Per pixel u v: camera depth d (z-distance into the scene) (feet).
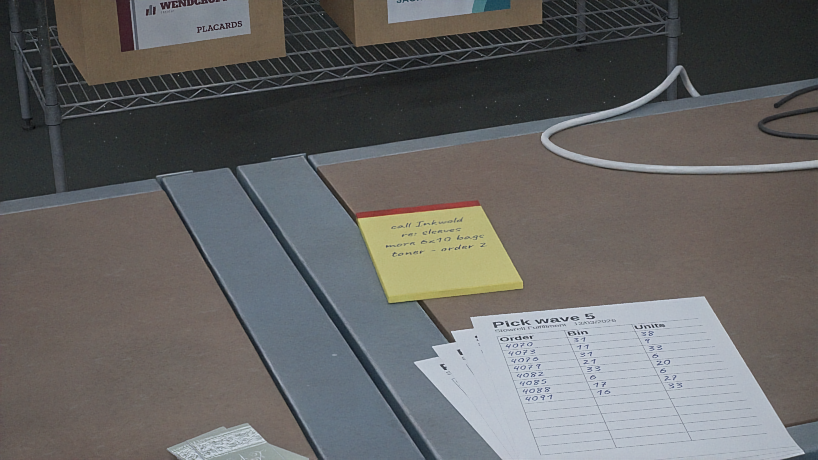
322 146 15.394
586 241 6.315
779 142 7.053
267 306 5.968
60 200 6.815
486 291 5.989
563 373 5.474
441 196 6.708
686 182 6.740
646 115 7.373
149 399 5.440
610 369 5.485
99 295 6.078
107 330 5.850
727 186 6.694
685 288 5.965
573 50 17.338
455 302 5.936
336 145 15.403
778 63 16.806
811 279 5.990
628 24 17.966
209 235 6.484
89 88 16.889
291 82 16.833
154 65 14.528
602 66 16.909
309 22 18.392
